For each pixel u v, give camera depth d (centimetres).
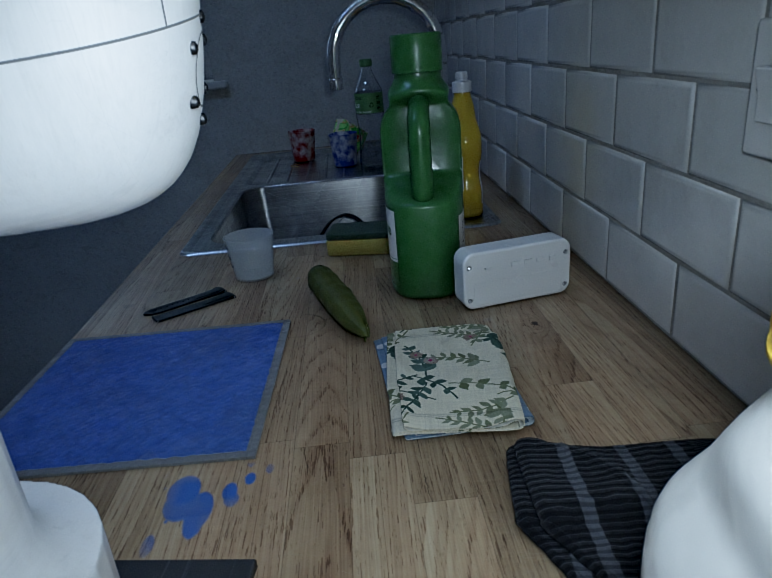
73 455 48.6
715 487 12.2
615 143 65.6
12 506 22.0
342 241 88.3
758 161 43.1
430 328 62.9
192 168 186.2
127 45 14.0
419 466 44.3
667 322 58.6
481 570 35.3
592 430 46.5
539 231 92.3
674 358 55.2
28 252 192.2
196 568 32.4
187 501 42.8
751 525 10.4
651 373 53.2
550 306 67.5
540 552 36.1
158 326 71.3
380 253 88.4
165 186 17.8
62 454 48.9
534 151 94.4
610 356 56.4
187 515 41.5
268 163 169.1
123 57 14.0
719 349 50.2
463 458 44.7
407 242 69.2
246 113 181.4
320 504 41.5
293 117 182.8
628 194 63.8
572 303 67.7
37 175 14.8
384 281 78.6
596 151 70.8
